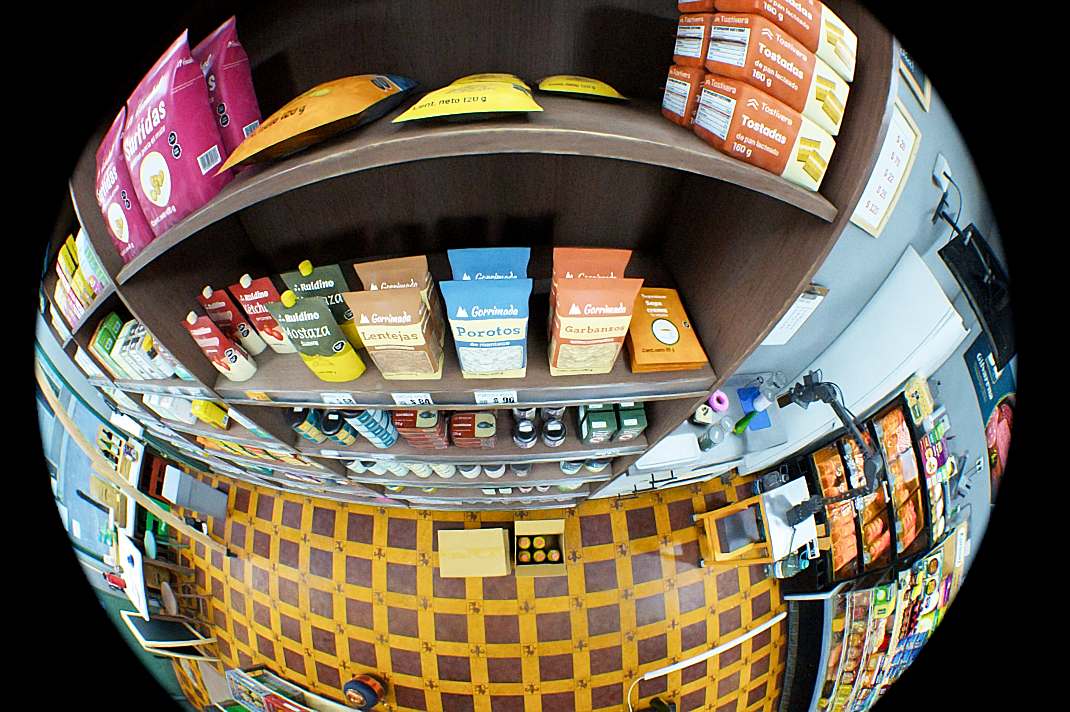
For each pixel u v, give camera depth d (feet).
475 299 1.110
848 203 0.522
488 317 1.146
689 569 4.812
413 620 4.208
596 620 4.344
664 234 1.987
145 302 0.705
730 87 0.445
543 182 1.686
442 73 1.061
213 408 2.048
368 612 4.161
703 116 0.610
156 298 0.796
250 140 0.466
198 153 0.388
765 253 1.039
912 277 1.551
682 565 4.882
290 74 0.790
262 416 1.880
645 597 4.559
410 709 2.855
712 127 0.589
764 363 3.821
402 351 1.273
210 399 1.412
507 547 4.630
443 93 0.548
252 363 1.419
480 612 4.439
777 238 0.944
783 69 0.307
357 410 1.882
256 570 4.077
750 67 0.345
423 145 0.534
